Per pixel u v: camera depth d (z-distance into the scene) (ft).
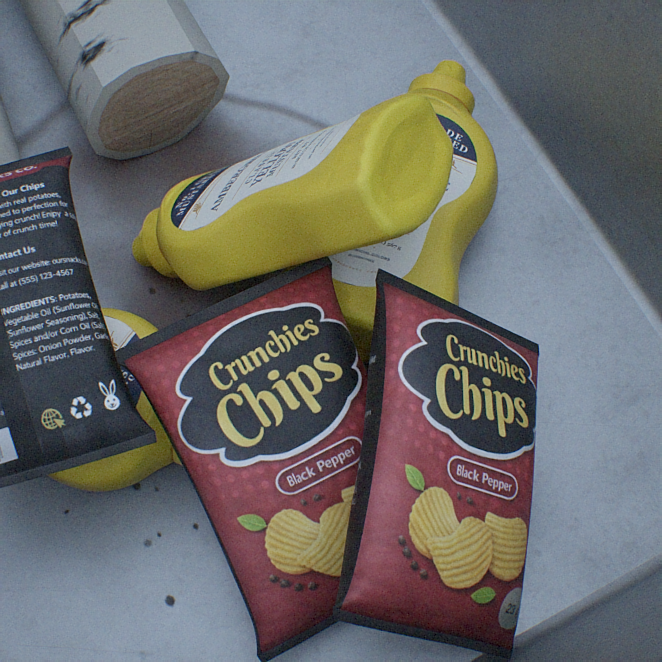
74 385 1.853
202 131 2.407
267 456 1.866
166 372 1.852
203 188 2.071
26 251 1.917
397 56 2.486
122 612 1.996
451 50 2.493
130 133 2.282
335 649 1.969
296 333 1.918
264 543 1.858
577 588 2.010
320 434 1.893
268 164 1.985
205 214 1.987
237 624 1.988
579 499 2.078
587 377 2.176
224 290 2.254
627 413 2.146
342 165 1.804
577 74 2.236
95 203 2.337
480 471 1.859
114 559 2.035
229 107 2.431
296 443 1.880
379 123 1.835
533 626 1.983
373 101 2.436
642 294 2.239
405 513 1.762
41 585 2.015
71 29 2.203
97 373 1.866
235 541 1.857
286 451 1.875
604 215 2.283
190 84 2.245
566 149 2.324
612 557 2.032
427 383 1.835
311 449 1.886
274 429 1.873
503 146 2.389
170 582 2.018
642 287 2.239
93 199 2.341
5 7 2.555
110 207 2.332
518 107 2.409
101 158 2.379
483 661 1.954
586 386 2.169
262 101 2.437
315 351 1.919
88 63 2.170
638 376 2.176
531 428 1.979
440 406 1.838
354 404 1.923
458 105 2.211
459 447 1.845
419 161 1.910
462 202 2.123
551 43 2.272
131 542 2.048
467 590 1.814
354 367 1.943
